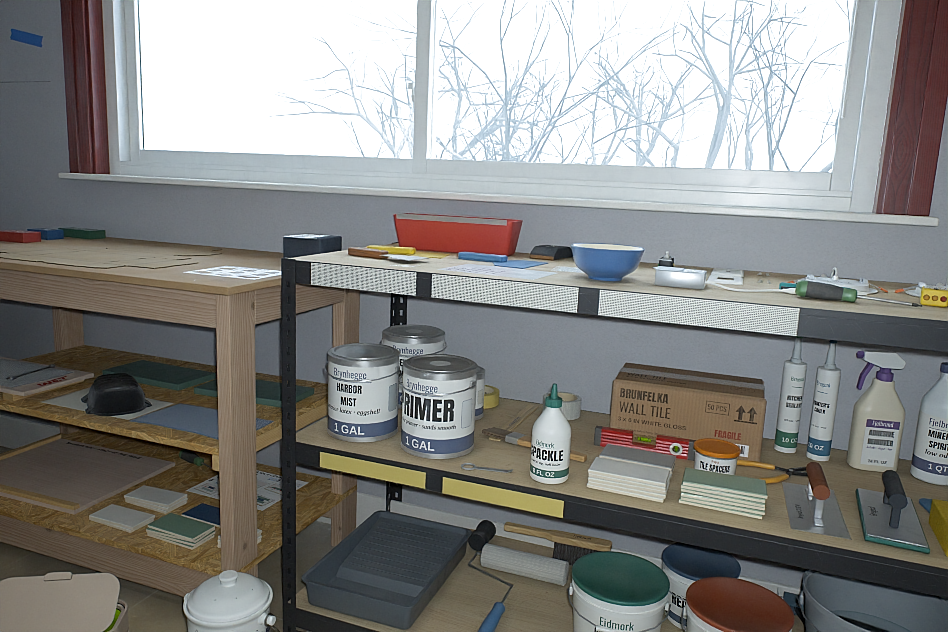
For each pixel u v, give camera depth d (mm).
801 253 1712
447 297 1445
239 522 1691
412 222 1874
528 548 2033
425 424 1559
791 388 1676
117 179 2336
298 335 2260
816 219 1628
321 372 2250
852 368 1710
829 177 1723
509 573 1899
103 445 2433
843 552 1250
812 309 1209
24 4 2457
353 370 1617
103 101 2452
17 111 2543
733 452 1496
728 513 1368
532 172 1979
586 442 1712
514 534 2080
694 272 1388
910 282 1640
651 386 1680
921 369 1659
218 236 2313
